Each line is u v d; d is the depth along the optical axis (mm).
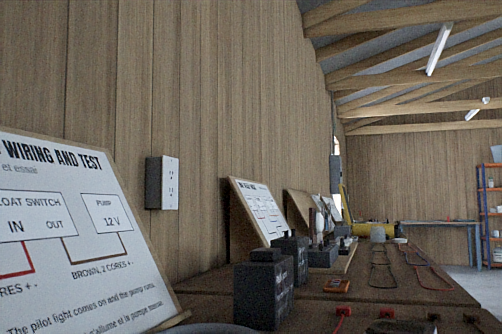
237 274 631
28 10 622
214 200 1321
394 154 7944
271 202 1711
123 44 860
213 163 1324
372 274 1121
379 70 5220
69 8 708
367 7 3492
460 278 6134
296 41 2957
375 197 7962
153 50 980
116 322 521
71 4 713
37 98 632
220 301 812
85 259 532
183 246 1096
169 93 1050
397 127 7534
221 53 1434
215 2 1395
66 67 696
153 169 920
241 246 1377
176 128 1081
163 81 1022
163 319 613
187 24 1171
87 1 754
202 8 1282
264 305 616
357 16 3184
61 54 685
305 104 3262
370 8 3526
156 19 999
